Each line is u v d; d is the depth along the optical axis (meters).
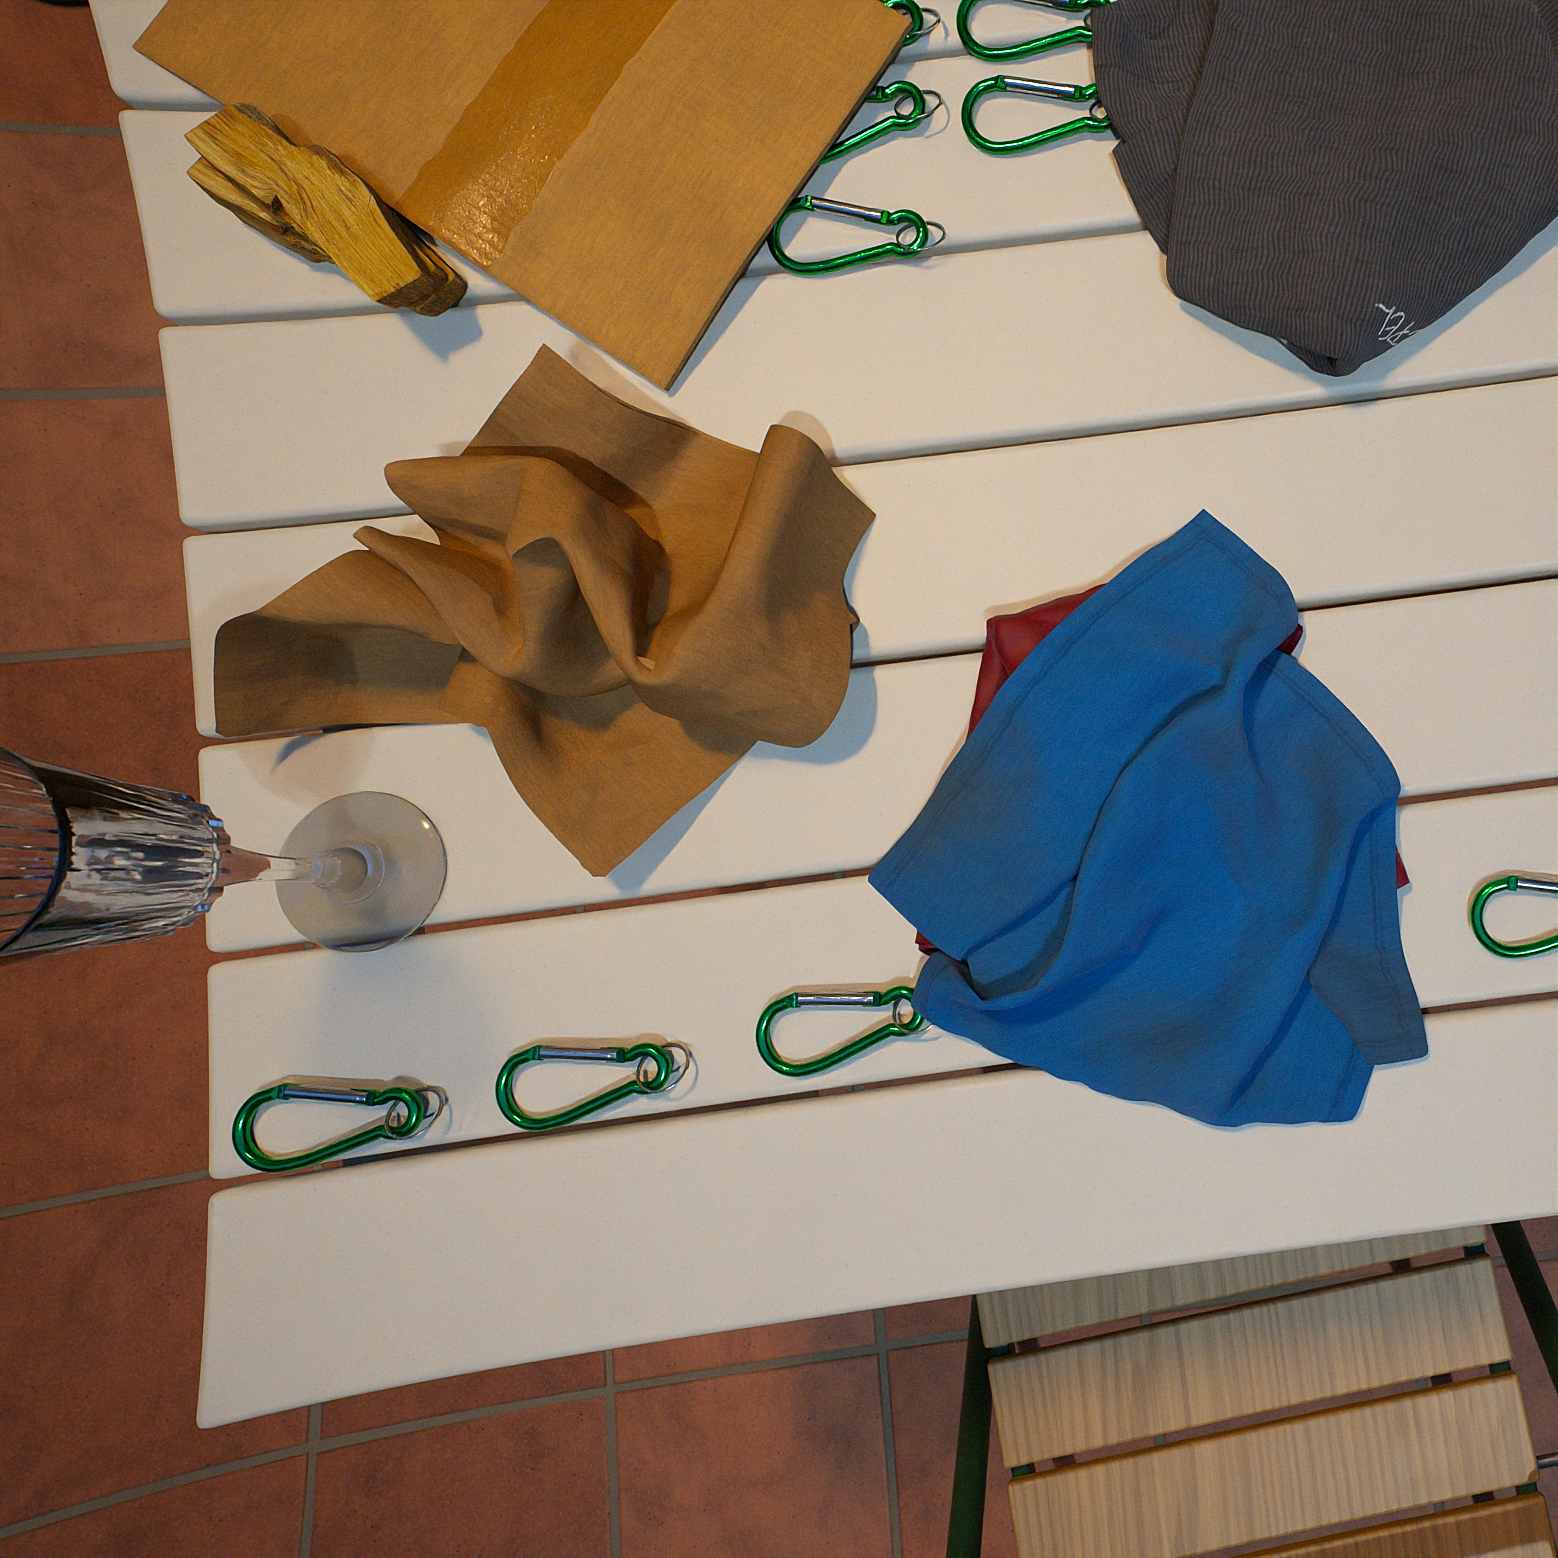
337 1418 1.350
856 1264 0.662
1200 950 0.675
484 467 0.632
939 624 0.696
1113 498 0.703
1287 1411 1.348
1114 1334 0.922
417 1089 0.669
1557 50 0.722
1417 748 0.689
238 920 0.680
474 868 0.683
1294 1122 0.661
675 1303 0.660
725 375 0.710
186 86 0.724
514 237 0.704
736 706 0.636
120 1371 1.356
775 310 0.713
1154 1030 0.669
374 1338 0.659
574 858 0.683
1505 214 0.689
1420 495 0.703
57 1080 1.385
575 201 0.705
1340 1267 0.924
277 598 0.613
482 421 0.707
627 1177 0.667
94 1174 1.375
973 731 0.670
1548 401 0.708
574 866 0.683
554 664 0.637
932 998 0.653
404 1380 0.658
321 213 0.670
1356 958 0.674
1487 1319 0.920
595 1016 0.675
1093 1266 0.662
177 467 0.705
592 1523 1.339
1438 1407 0.914
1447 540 0.700
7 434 1.453
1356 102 0.698
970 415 0.707
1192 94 0.709
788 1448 1.345
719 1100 0.671
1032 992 0.643
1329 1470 0.910
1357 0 0.709
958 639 0.695
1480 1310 0.921
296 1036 0.674
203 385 0.709
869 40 0.712
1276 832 0.675
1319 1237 0.663
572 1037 0.674
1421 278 0.686
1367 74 0.704
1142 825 0.659
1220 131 0.687
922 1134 0.668
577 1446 1.346
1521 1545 0.906
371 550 0.617
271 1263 0.663
